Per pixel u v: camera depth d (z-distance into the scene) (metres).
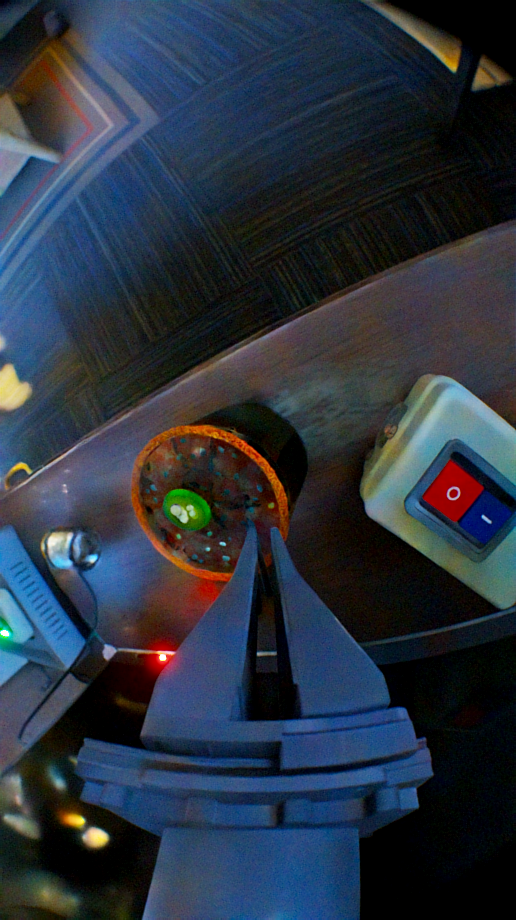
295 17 0.310
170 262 0.776
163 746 0.064
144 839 0.107
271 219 0.631
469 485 0.124
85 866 0.090
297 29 0.337
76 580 0.433
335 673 0.065
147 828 0.062
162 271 0.795
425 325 0.167
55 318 1.008
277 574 0.103
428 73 0.278
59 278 0.947
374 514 0.156
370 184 0.501
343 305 0.187
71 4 0.414
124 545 0.357
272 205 0.616
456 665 0.133
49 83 0.654
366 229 0.550
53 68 0.616
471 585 0.139
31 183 0.858
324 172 0.532
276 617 0.111
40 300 1.013
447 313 0.157
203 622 0.088
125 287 0.858
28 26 0.512
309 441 0.229
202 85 0.524
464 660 0.132
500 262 0.126
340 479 0.228
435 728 0.107
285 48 0.387
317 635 0.077
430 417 0.130
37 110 0.723
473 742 0.085
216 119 0.564
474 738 0.087
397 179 0.468
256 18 0.347
